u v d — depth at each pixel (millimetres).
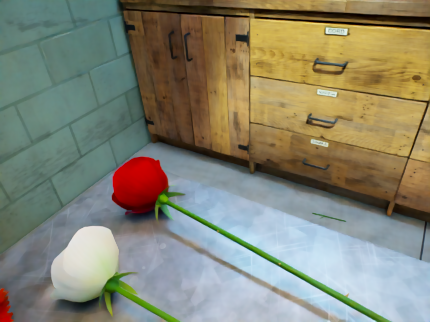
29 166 1502
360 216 1525
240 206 351
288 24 1265
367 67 1198
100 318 261
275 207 1613
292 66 1348
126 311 264
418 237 1405
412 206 1401
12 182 1453
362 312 233
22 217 1541
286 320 248
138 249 314
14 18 1279
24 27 1319
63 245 325
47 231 342
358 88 1255
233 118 1664
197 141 1901
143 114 2059
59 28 1445
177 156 2032
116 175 318
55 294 251
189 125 1863
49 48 1430
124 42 1775
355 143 1384
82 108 1661
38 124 1483
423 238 1399
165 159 2015
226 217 339
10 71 1321
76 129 1665
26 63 1365
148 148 2130
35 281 293
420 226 1452
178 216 346
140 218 347
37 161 1529
